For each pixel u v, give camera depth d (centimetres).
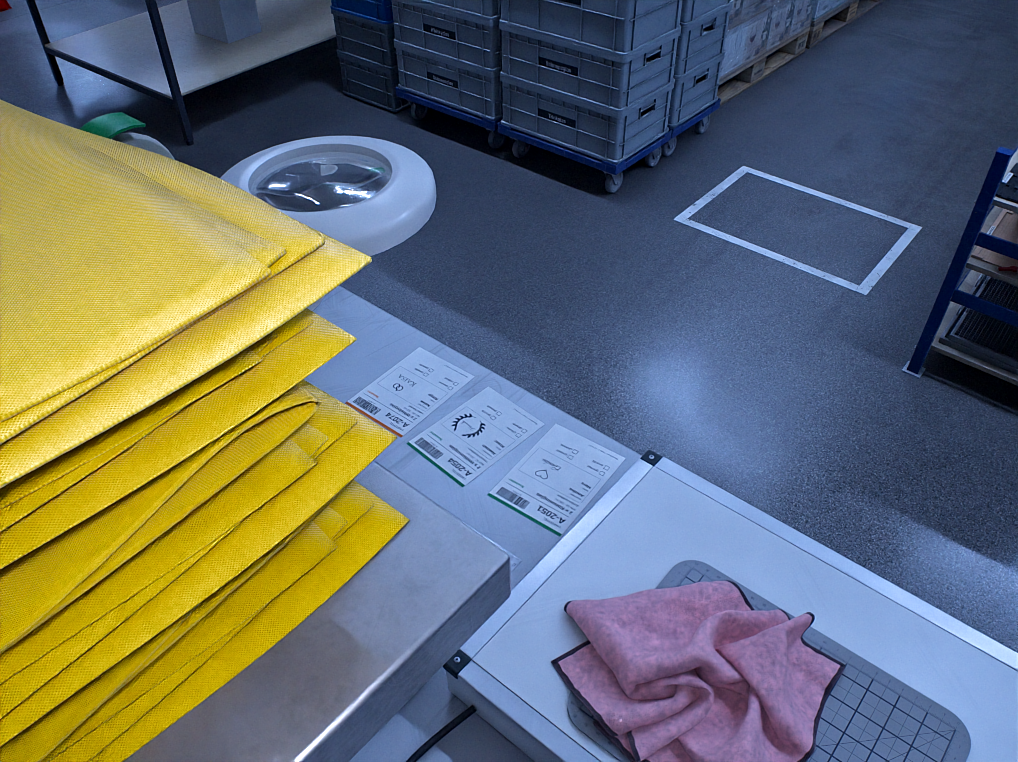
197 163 353.9
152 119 390.1
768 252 294.9
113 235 17.4
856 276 283.2
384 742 74.2
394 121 382.2
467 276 285.7
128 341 14.7
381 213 60.5
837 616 76.6
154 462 16.1
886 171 340.9
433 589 21.9
